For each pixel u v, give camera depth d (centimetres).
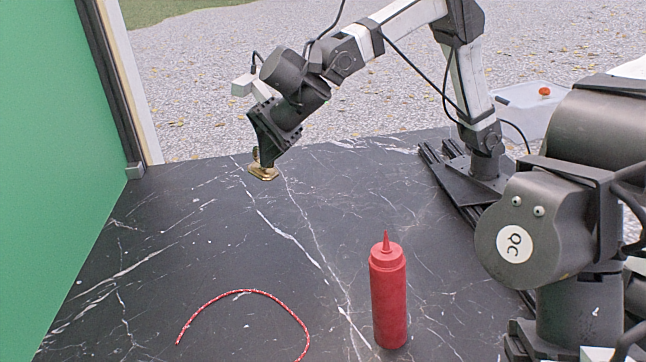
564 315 33.6
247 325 79.6
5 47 82.1
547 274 28.0
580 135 32.6
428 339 73.7
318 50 79.9
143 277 93.3
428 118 366.2
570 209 28.7
